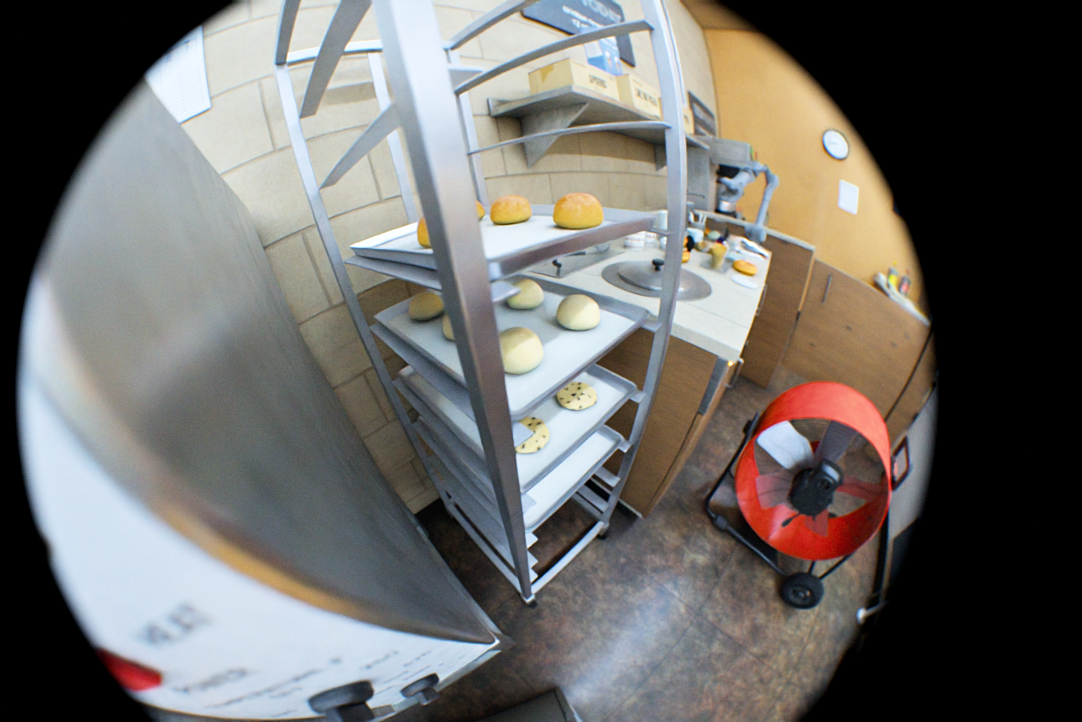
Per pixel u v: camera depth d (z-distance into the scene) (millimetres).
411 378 726
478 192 619
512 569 1024
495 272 216
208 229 101
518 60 283
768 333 1209
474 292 173
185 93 153
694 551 872
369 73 372
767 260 838
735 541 826
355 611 76
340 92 371
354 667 100
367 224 590
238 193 376
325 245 482
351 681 111
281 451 98
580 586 913
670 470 751
